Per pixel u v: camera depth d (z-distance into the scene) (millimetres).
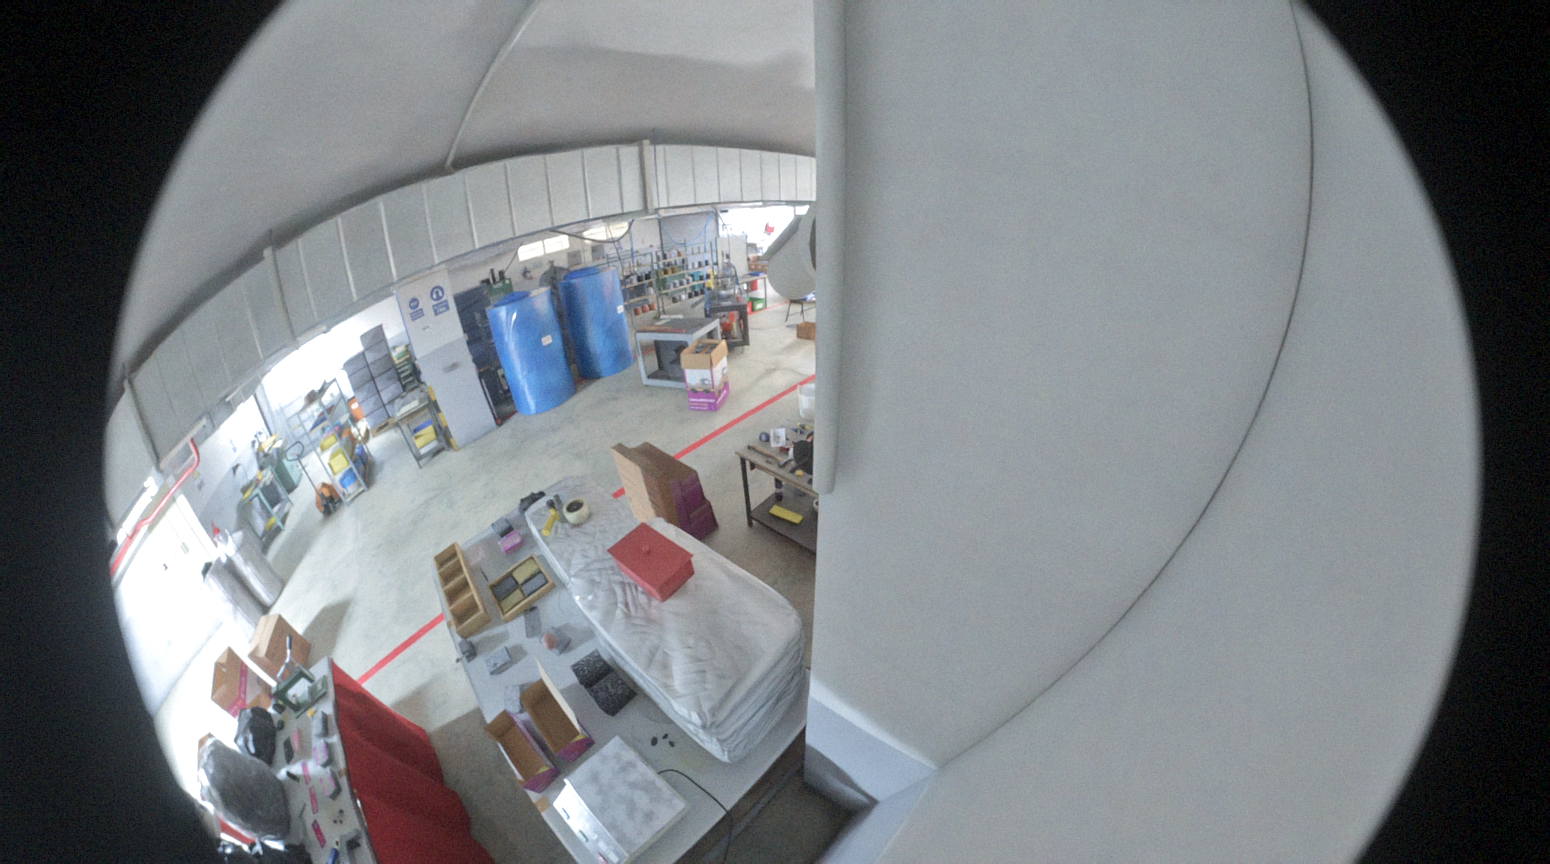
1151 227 121
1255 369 107
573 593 922
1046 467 231
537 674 1124
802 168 2102
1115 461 195
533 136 905
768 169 1907
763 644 834
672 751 969
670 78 717
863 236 233
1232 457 135
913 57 141
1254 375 109
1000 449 248
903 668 460
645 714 1062
